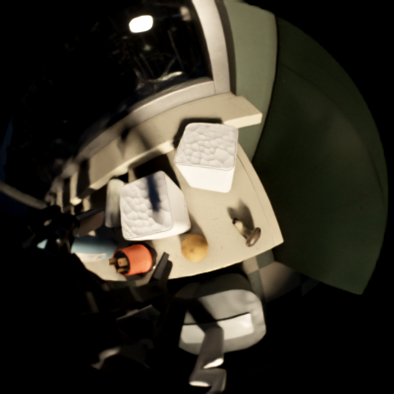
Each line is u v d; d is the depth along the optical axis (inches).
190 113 9.61
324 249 7.09
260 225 7.99
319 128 5.22
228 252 7.98
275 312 17.46
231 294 14.51
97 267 9.88
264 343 12.42
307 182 9.42
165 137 9.26
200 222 9.10
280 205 17.07
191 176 7.94
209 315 13.83
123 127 10.65
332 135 4.08
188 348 10.97
